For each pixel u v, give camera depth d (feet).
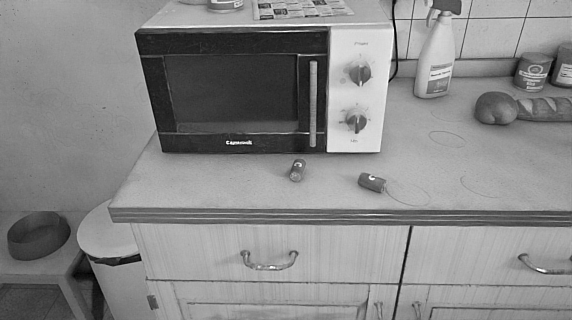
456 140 2.964
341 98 2.551
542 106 3.083
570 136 2.969
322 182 2.589
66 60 4.048
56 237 4.409
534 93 3.575
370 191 2.501
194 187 2.580
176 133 2.748
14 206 5.182
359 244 2.561
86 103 4.310
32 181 4.939
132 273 3.948
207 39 2.376
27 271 4.181
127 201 2.482
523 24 3.658
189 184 2.608
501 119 3.014
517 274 2.655
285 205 2.412
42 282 4.356
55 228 4.417
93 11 3.768
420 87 3.494
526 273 2.646
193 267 2.745
